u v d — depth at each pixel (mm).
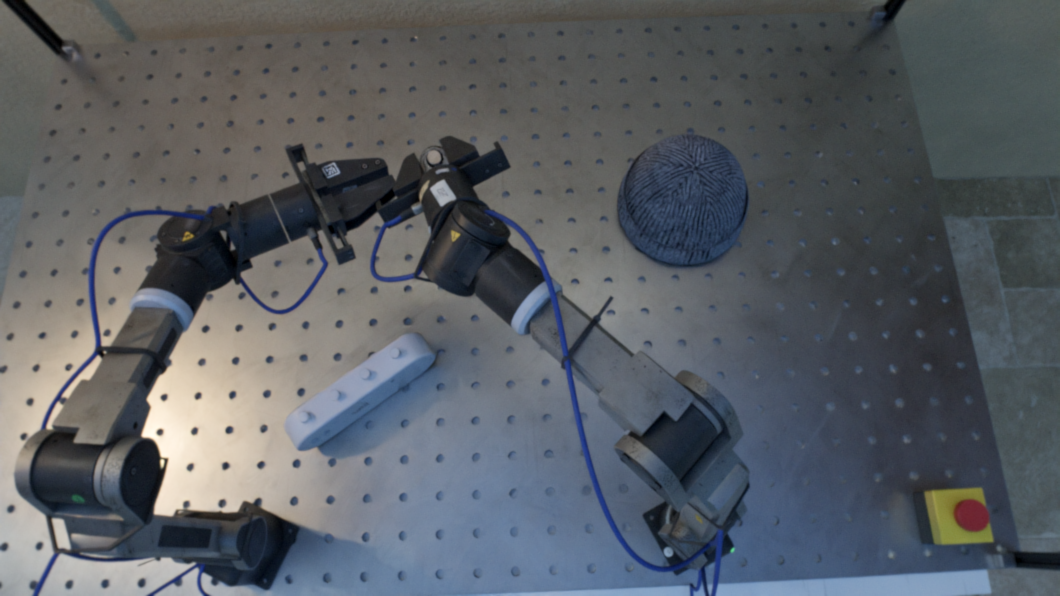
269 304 1062
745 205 1048
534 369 1025
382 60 1200
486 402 1010
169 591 934
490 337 1041
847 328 1038
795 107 1159
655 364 592
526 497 968
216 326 1052
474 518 960
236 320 1055
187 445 996
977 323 1813
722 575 932
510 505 965
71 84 1195
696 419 583
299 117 1166
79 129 1166
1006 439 1717
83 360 1038
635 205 1033
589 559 941
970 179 1946
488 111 1164
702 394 588
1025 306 1826
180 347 1042
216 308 1061
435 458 986
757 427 994
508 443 991
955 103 1605
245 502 966
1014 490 1679
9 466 989
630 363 594
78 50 1217
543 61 1194
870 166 1123
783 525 951
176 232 717
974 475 968
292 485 977
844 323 1040
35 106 1562
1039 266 1861
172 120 1168
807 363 1022
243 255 747
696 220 989
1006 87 1546
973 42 1401
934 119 1669
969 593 922
